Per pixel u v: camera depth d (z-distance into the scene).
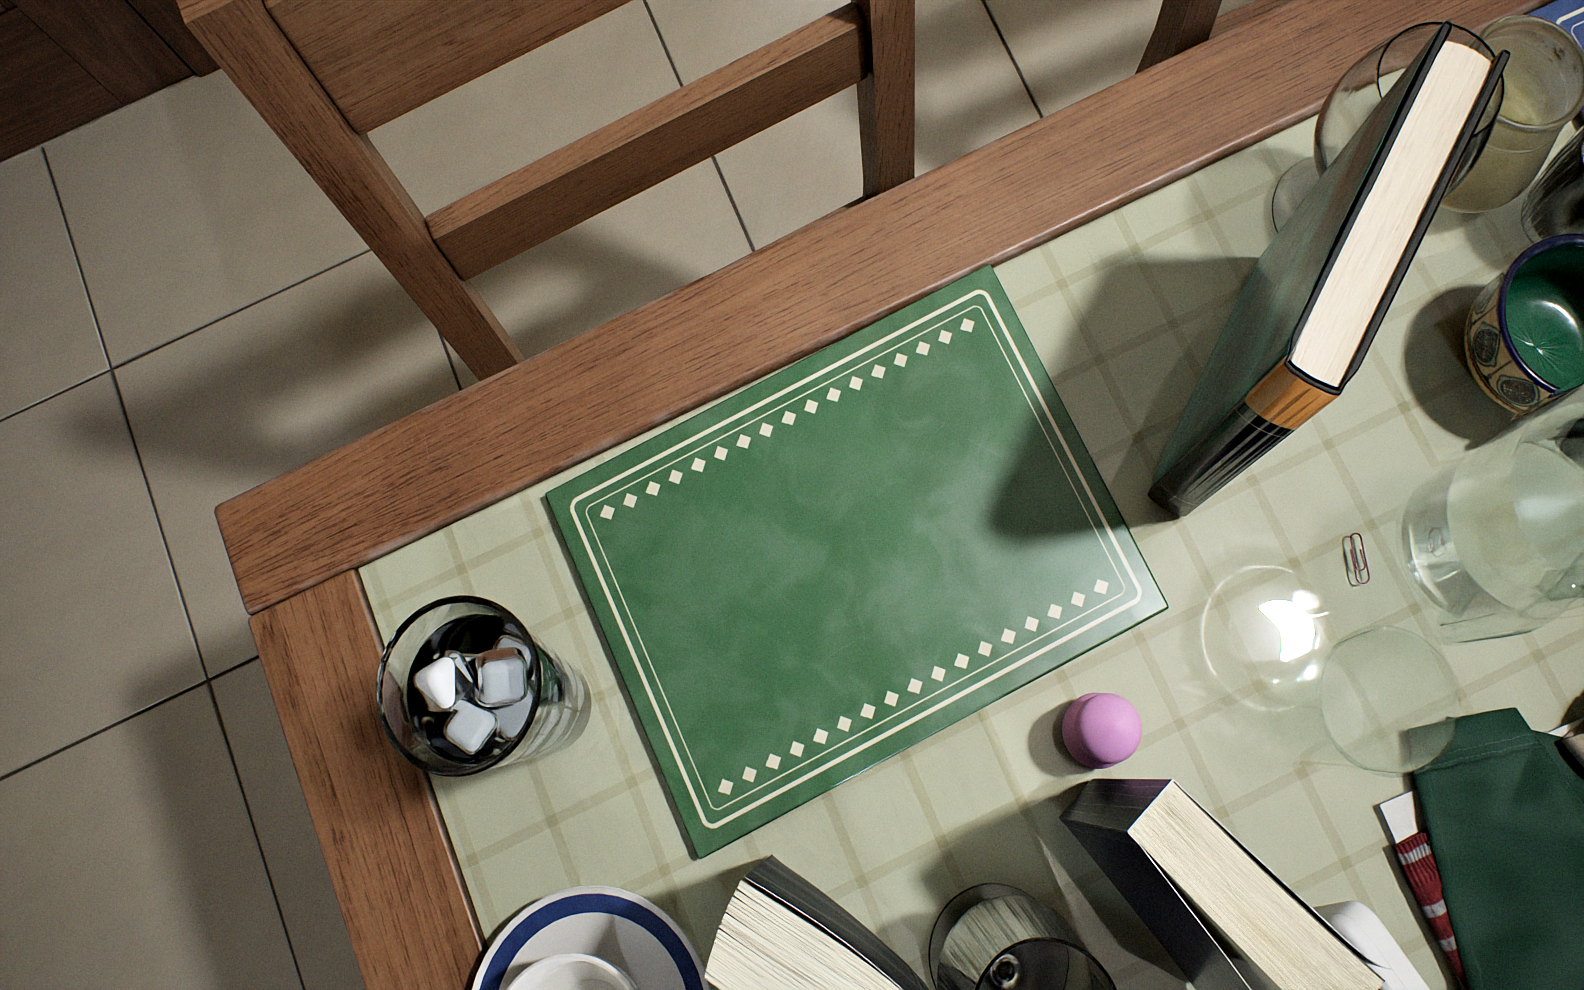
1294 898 0.517
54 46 1.504
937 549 0.718
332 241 1.597
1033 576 0.712
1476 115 0.510
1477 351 0.694
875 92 0.932
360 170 0.750
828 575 0.718
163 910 1.444
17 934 1.446
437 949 0.693
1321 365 0.496
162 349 1.579
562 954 0.626
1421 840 0.673
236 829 1.458
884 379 0.739
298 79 0.670
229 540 0.745
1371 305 0.499
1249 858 0.512
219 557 1.522
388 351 1.563
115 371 1.576
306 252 1.596
